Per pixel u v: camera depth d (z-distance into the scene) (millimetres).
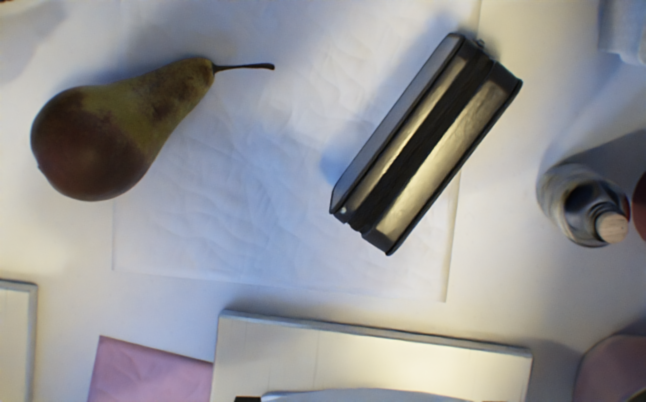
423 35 518
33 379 572
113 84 498
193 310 560
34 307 556
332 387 552
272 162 538
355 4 516
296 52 523
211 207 545
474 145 451
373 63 523
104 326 565
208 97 531
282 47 523
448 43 476
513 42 517
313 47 522
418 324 556
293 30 521
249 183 541
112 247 553
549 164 532
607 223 435
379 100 527
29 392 567
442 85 445
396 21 517
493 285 549
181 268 554
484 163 533
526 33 516
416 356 546
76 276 558
